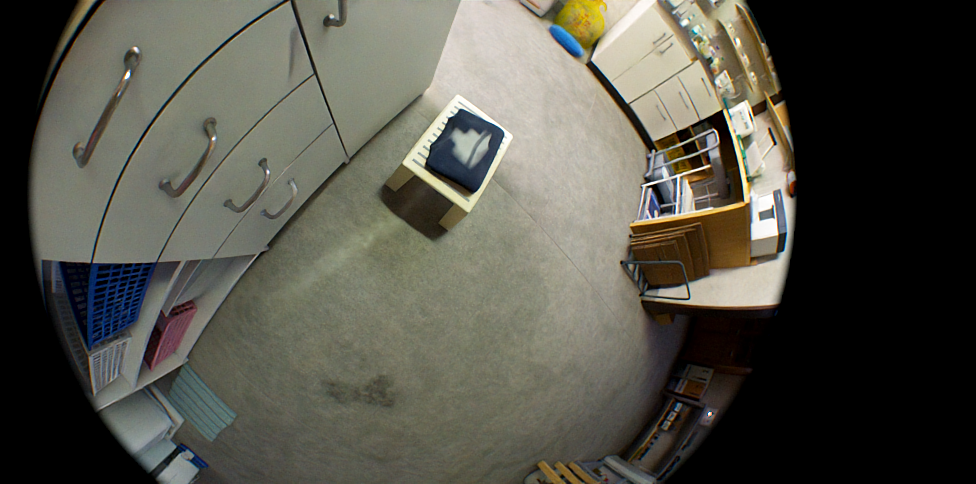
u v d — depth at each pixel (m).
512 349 0.764
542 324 0.801
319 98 0.384
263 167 0.362
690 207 0.645
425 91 0.937
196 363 0.534
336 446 0.558
